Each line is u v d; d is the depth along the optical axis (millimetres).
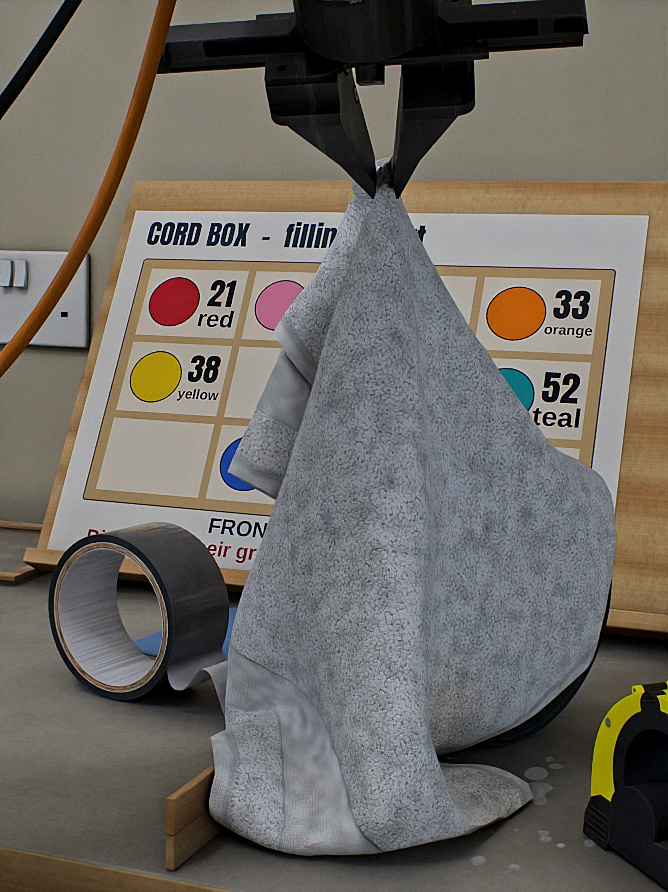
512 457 615
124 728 677
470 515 600
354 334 565
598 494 667
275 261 1031
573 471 650
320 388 573
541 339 941
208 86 1119
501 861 533
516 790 587
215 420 993
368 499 539
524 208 986
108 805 579
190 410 1002
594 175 1021
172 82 1130
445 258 988
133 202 1094
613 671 802
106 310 1061
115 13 1140
